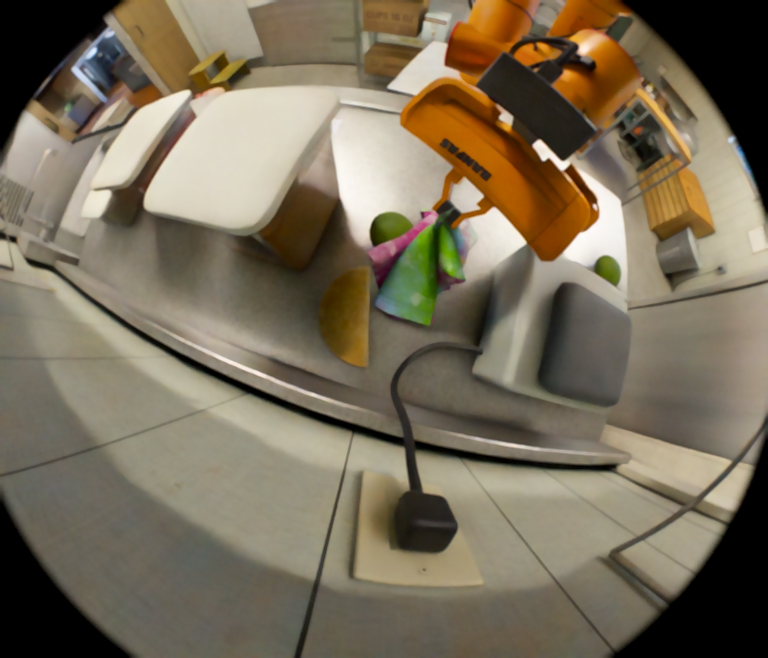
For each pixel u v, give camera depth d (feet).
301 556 0.269
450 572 0.267
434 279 0.970
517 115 0.287
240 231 0.588
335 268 1.201
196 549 0.192
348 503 0.461
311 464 0.586
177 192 0.595
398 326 1.178
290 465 0.545
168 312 1.197
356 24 2.521
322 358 1.171
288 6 2.351
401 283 1.090
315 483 0.503
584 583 0.167
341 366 1.167
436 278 0.971
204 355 0.848
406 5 1.898
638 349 2.964
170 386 0.660
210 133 0.615
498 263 1.141
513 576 0.253
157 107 0.655
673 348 2.058
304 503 0.415
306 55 4.361
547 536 0.373
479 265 1.196
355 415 0.829
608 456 0.790
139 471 0.265
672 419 1.711
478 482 0.696
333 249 1.208
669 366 2.085
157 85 3.090
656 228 3.991
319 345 1.175
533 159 0.495
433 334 1.174
